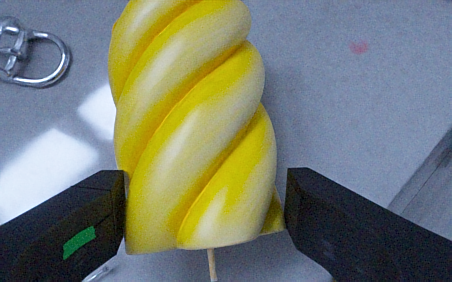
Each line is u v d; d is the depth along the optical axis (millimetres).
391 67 194
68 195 103
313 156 179
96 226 103
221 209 104
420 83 192
